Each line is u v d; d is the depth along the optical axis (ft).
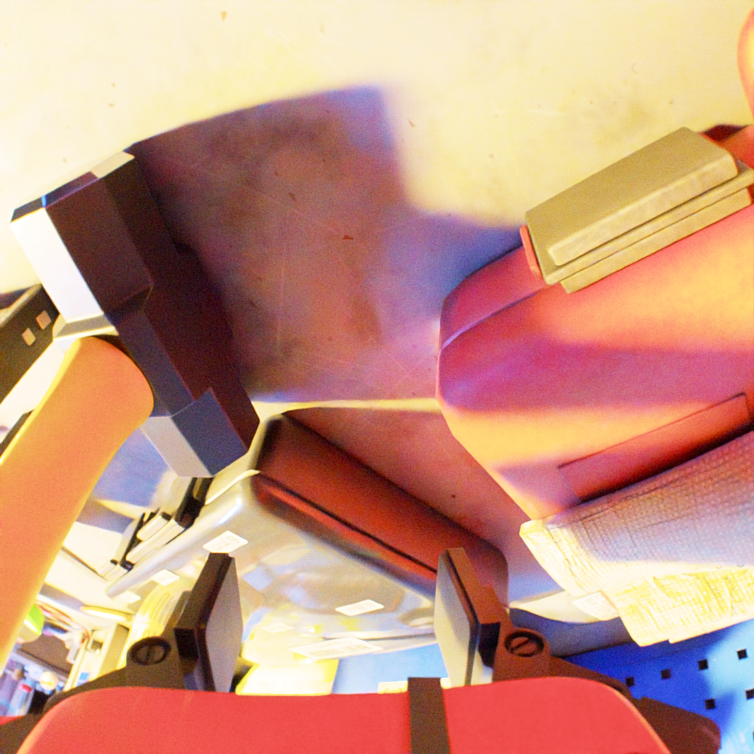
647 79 0.354
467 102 0.402
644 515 0.437
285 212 0.506
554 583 1.065
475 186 0.461
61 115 0.432
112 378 0.427
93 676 1.868
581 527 0.477
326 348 0.639
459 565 0.417
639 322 0.328
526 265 0.444
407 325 0.597
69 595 1.911
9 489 0.316
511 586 1.095
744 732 0.907
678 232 0.309
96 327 0.427
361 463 0.790
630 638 1.337
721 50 0.315
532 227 0.419
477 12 0.341
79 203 0.367
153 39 0.375
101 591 1.704
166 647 0.304
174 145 0.458
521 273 0.441
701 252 0.300
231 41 0.377
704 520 0.397
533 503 0.498
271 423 0.705
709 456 0.385
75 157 0.470
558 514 0.492
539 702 0.205
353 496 0.731
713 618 0.504
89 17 0.354
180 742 0.172
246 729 0.185
